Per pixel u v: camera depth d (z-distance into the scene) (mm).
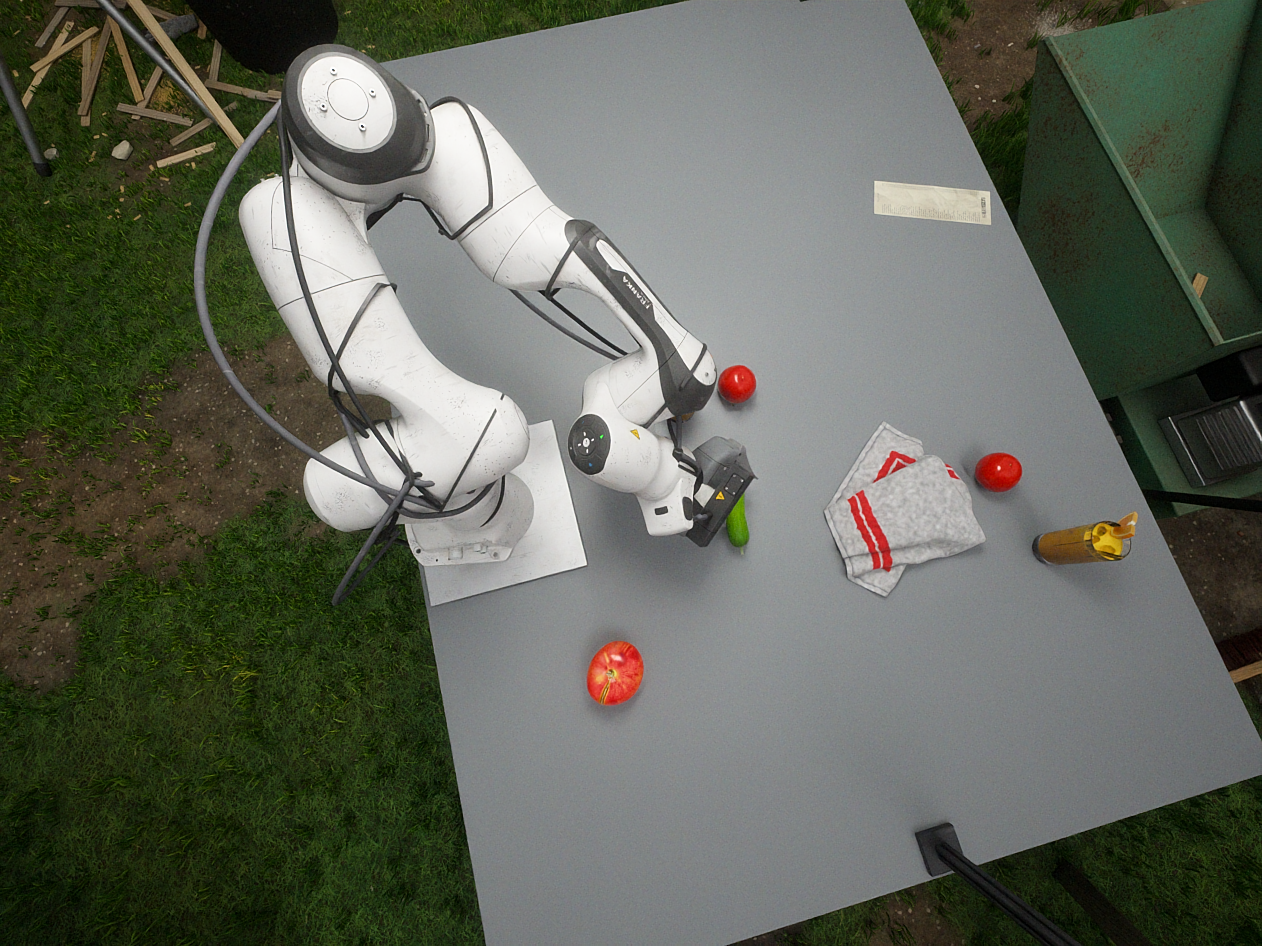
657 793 872
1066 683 913
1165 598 945
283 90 446
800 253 1092
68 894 1493
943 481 929
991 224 1110
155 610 1663
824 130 1158
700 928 830
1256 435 1293
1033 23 2195
